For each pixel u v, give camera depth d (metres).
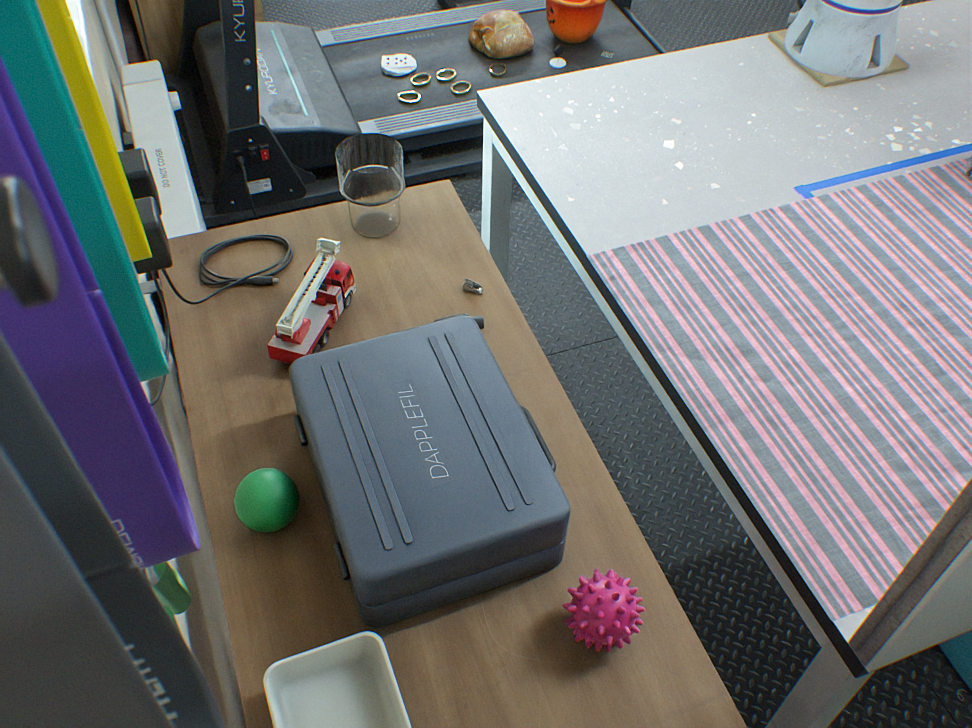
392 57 2.795
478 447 0.860
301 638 0.836
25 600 0.184
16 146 0.246
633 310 1.275
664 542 1.887
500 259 1.885
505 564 0.839
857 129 1.573
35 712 0.212
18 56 0.346
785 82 1.666
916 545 1.038
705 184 1.466
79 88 0.486
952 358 1.227
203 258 1.155
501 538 0.801
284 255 1.172
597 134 1.549
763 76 1.678
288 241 1.190
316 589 0.868
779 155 1.520
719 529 1.909
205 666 0.943
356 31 2.914
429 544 0.792
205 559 1.211
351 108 2.641
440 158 2.650
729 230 1.391
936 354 1.231
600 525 0.920
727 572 1.844
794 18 1.714
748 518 1.116
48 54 0.349
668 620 0.854
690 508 1.942
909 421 1.155
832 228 1.398
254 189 2.443
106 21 1.895
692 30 3.243
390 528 0.802
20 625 0.188
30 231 0.140
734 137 1.551
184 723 0.337
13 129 0.242
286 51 2.714
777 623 1.774
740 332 1.251
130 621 0.278
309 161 2.526
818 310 1.282
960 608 0.884
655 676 0.819
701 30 3.244
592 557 0.896
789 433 1.139
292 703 0.792
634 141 1.538
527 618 0.853
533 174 1.474
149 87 1.736
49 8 0.452
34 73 0.352
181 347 1.066
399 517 0.808
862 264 1.346
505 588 0.872
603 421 2.090
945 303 1.296
